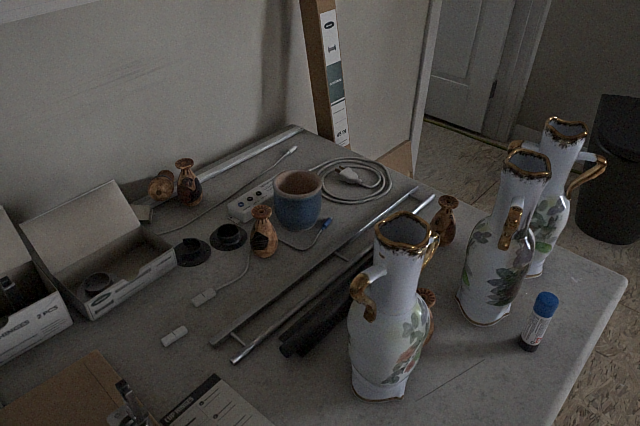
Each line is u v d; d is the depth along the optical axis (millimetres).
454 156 2455
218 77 967
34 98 725
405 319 509
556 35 2237
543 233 693
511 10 2215
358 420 578
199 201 892
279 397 600
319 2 963
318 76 1048
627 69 2109
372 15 1255
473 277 648
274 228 852
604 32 2103
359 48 1274
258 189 902
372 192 941
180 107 929
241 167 1003
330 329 679
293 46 1087
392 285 482
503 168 571
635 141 1628
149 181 949
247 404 591
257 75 1043
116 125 844
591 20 2115
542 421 581
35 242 695
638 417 1372
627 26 2037
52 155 782
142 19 798
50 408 564
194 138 987
